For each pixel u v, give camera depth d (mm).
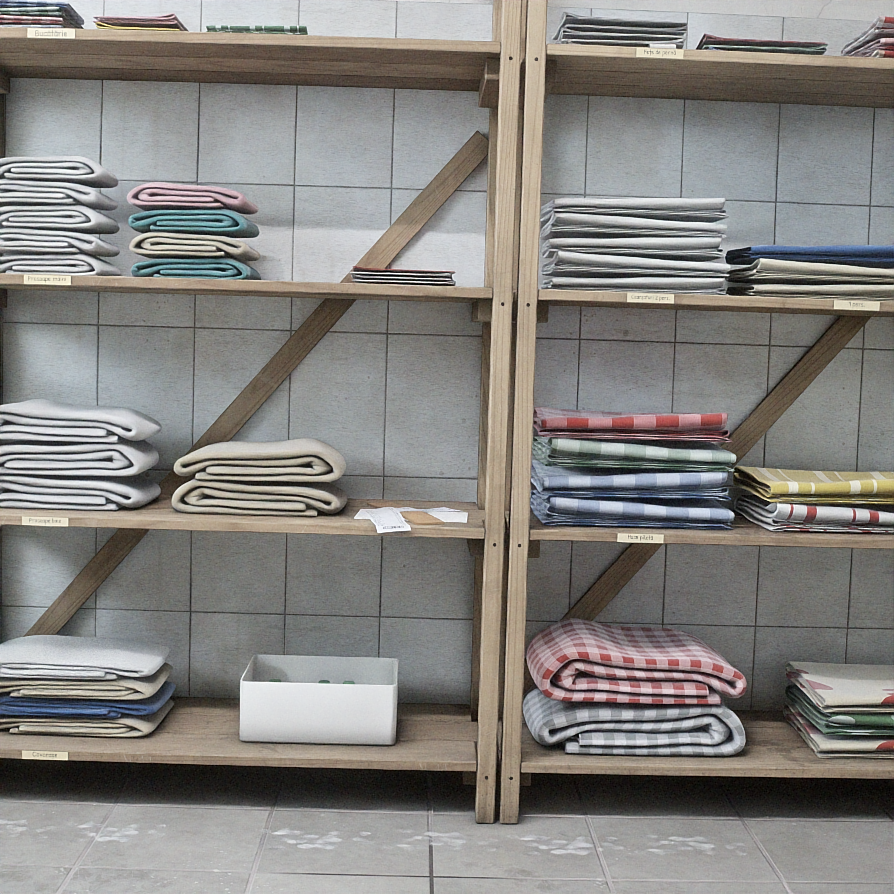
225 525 2457
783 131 2820
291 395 2843
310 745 2569
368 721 2570
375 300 2831
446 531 2466
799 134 2821
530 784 2553
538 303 2480
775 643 2907
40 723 2573
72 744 2521
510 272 2429
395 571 2877
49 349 2824
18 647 2652
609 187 2822
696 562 2889
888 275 2509
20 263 2534
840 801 2686
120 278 2417
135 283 2419
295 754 2511
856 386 2867
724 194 2828
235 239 2540
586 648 2569
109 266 2601
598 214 2536
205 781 2697
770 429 2870
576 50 2402
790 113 2818
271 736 2569
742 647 2906
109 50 2471
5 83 2697
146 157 2797
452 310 2836
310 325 2812
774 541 2480
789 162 2826
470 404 2852
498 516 2464
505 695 2491
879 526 2596
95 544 2861
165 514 2519
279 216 2812
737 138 2819
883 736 2636
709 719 2571
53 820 2450
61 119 2787
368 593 2880
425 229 2821
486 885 2226
